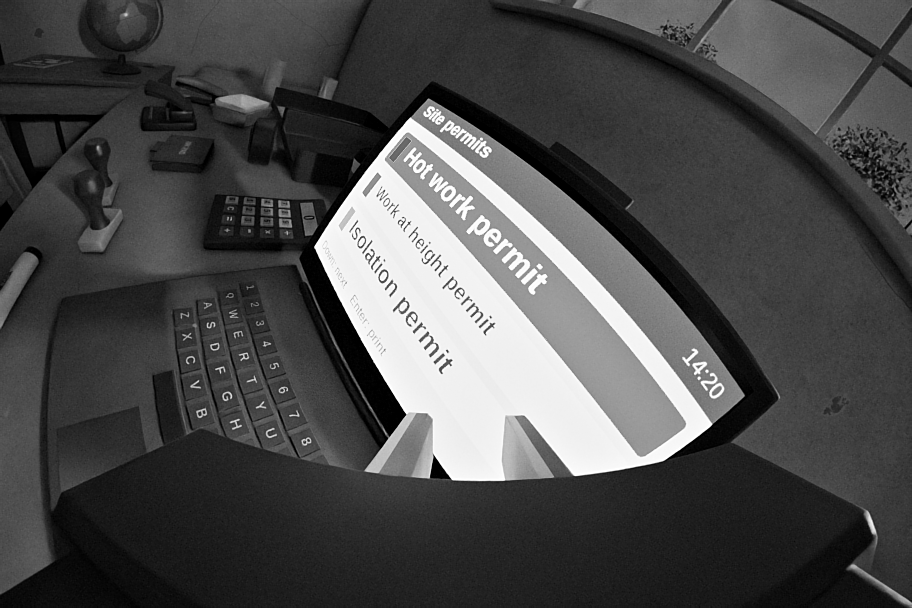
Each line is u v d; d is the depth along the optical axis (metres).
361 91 0.963
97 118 0.457
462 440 0.155
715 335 0.097
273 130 0.326
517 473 0.062
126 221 0.158
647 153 0.368
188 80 0.319
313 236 0.237
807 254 0.216
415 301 0.175
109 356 0.095
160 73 0.472
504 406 0.144
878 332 0.135
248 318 0.184
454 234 0.164
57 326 0.072
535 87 0.479
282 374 0.174
